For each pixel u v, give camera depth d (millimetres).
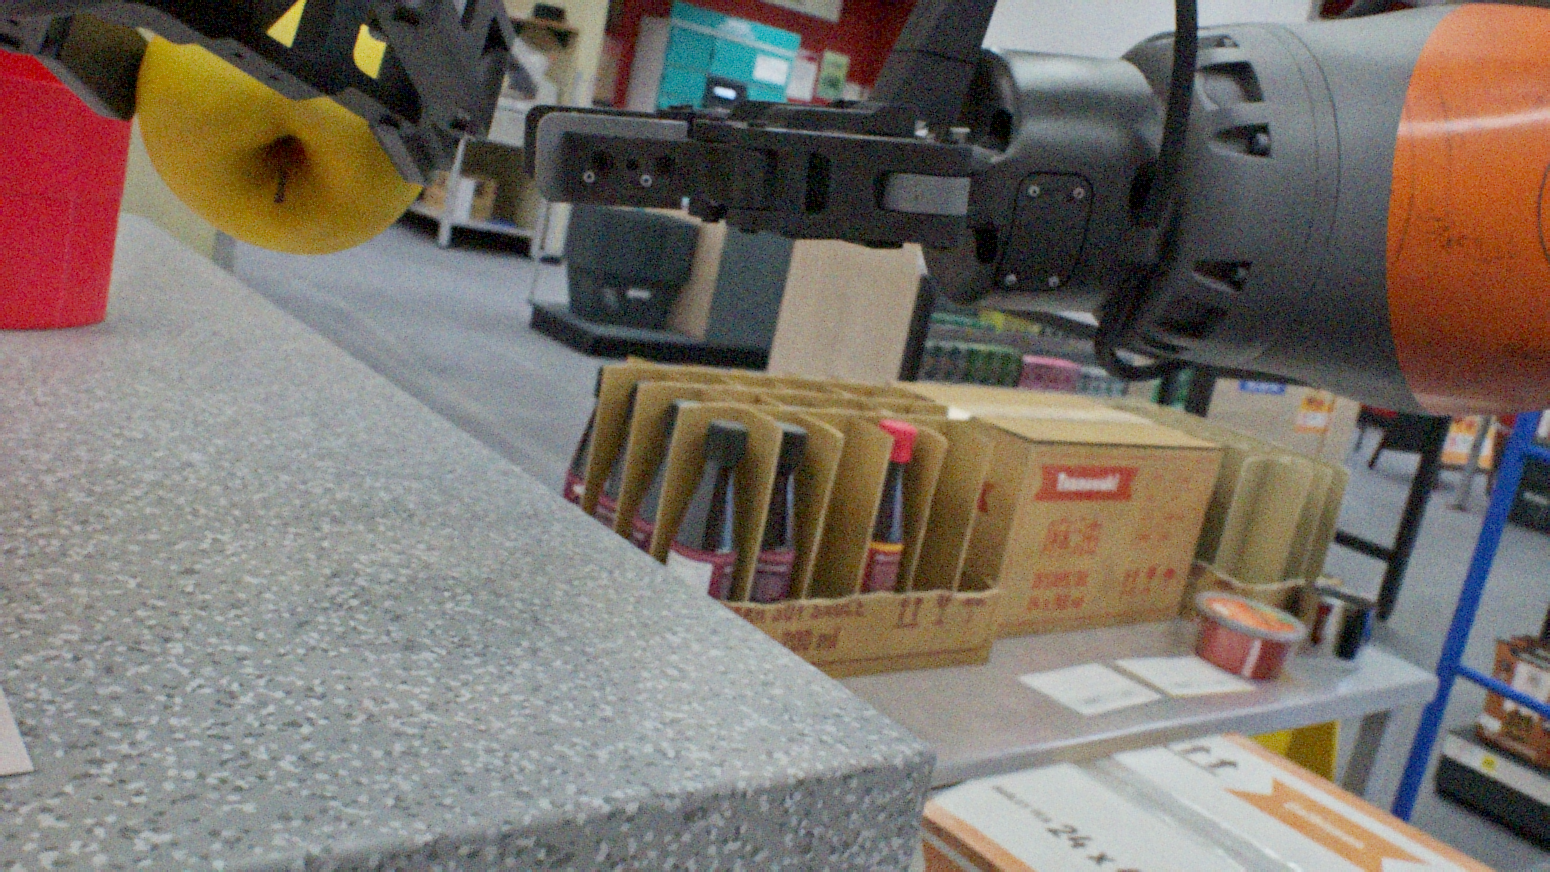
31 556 386
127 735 303
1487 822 2855
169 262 878
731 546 1040
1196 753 1056
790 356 4780
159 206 2722
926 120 385
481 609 419
